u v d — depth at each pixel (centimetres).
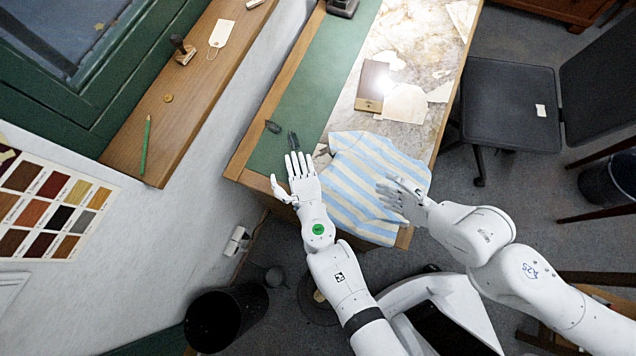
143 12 58.1
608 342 41.6
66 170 41.8
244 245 138.3
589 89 107.8
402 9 100.4
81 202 46.0
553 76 128.0
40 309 46.3
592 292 122.7
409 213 59.6
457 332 77.4
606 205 151.3
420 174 80.0
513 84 125.8
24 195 37.7
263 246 148.0
